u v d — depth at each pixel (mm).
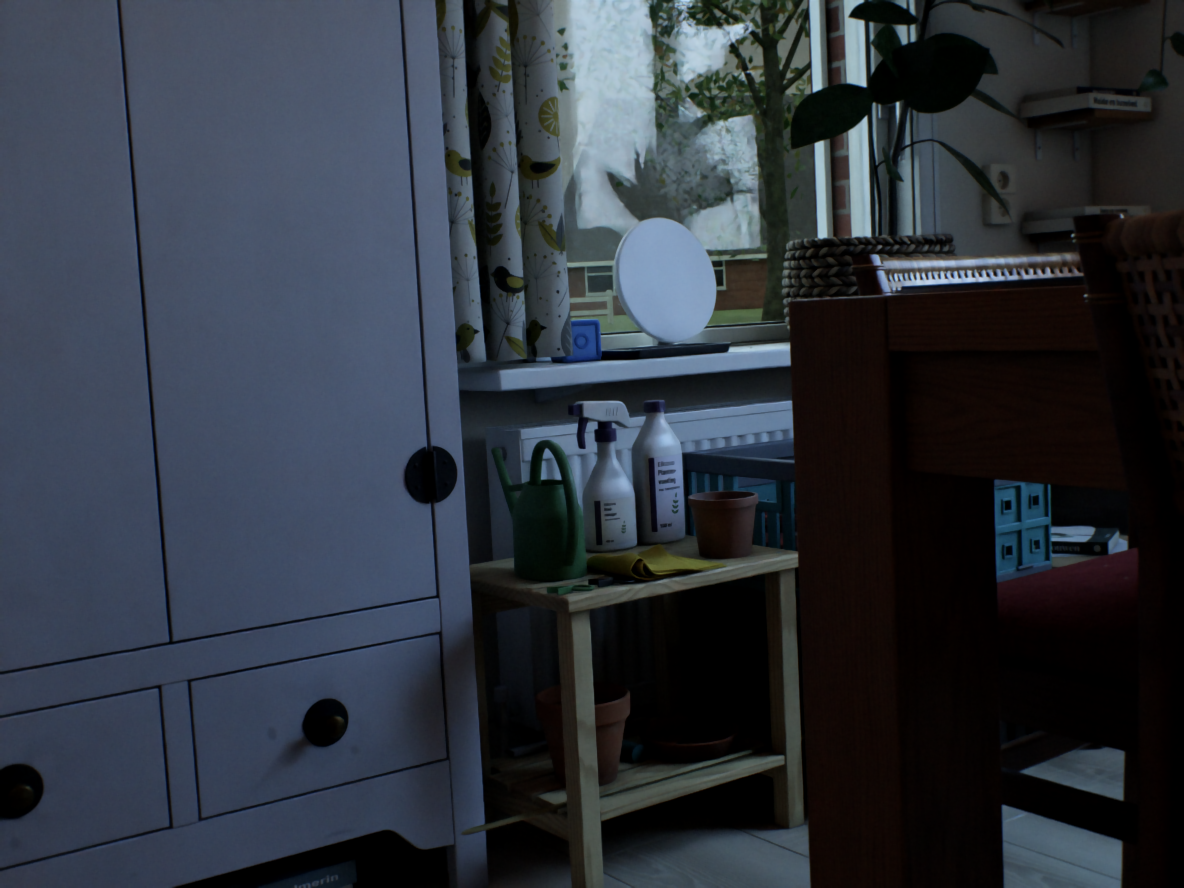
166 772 1694
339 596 1803
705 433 2465
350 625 1813
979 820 1181
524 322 2233
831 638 1184
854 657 1162
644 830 2129
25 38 1559
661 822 2158
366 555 1822
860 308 1118
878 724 1146
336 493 1794
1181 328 785
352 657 1818
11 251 1562
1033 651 1347
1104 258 828
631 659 2402
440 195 1853
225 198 1694
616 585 1904
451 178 2139
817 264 2641
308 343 1762
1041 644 1338
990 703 1180
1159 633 870
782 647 2077
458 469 1889
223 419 1707
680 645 2311
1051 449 993
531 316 2275
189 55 1661
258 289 1723
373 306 1809
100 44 1604
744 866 1975
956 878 1171
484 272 2263
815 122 2617
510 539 2306
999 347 1005
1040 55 3156
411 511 1855
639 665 2419
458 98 2135
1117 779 2242
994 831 1192
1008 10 3089
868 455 1126
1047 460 997
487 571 2056
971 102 3039
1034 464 1007
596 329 2363
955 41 2753
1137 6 3142
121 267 1630
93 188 1608
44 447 1593
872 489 1126
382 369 1821
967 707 1166
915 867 1145
